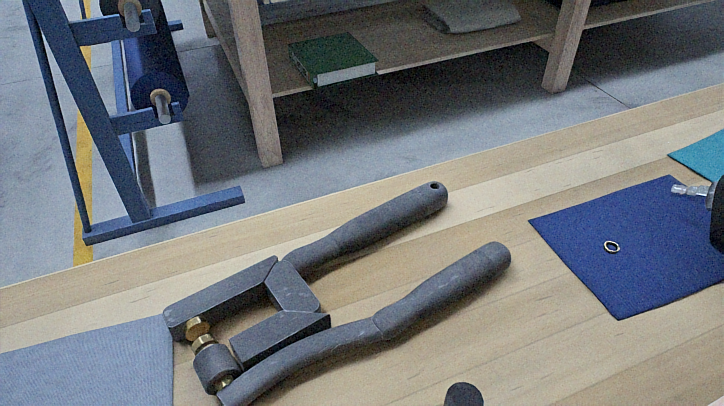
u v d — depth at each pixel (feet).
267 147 6.179
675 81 7.794
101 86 8.048
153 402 1.021
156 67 4.942
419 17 7.667
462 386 0.677
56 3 3.906
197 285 1.250
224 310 1.147
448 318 1.163
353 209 1.447
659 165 1.569
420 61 6.583
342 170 6.304
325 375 1.063
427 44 6.957
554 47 7.245
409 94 7.664
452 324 1.150
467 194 1.485
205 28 9.215
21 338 1.146
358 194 1.495
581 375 1.051
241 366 1.052
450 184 1.521
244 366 1.024
